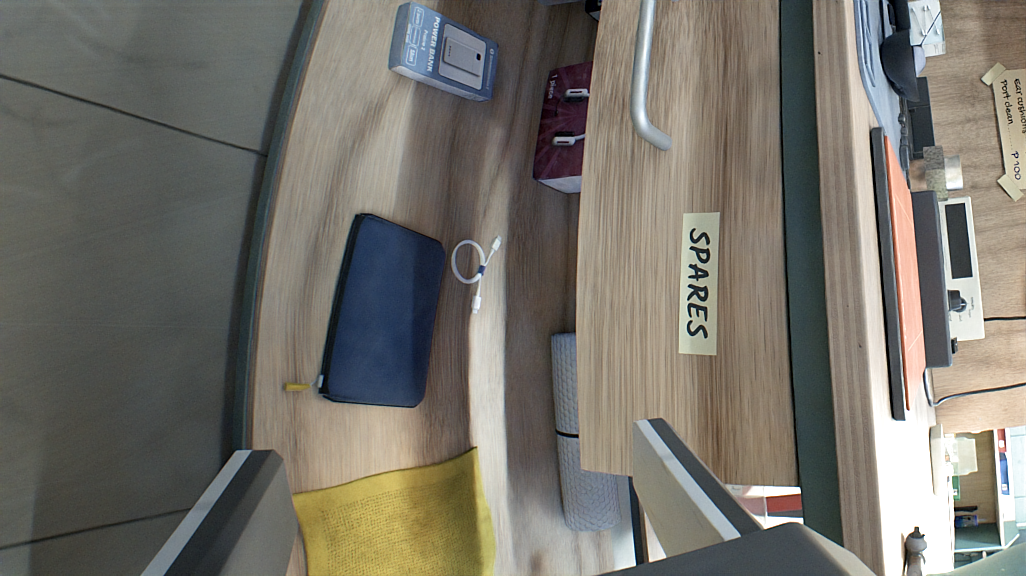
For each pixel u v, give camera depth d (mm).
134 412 270
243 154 420
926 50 888
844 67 261
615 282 280
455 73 585
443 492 480
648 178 295
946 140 901
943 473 551
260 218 355
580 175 747
